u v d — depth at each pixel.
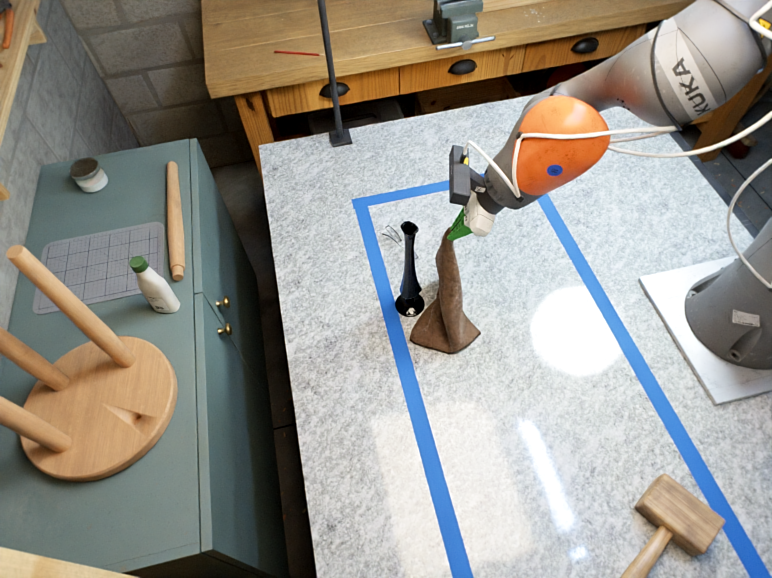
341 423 1.079
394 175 1.471
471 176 0.890
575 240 1.318
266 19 1.739
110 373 1.085
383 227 1.367
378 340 1.183
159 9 1.972
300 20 1.727
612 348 1.149
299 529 1.676
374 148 1.536
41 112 1.578
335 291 1.261
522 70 1.838
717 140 2.398
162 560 0.919
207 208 1.488
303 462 1.038
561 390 1.100
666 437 1.037
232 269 1.662
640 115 0.745
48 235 1.352
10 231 1.292
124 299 1.231
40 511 0.973
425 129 1.574
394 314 1.219
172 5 1.972
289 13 1.754
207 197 1.520
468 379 1.122
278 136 2.433
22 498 0.987
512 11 1.707
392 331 1.194
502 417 1.072
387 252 1.321
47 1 1.784
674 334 1.147
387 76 1.734
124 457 0.987
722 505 0.964
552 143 0.768
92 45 2.023
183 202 1.398
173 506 0.968
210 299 1.297
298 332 1.202
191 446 1.030
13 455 1.034
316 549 0.950
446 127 1.575
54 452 0.997
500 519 0.966
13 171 1.361
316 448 1.052
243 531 1.147
